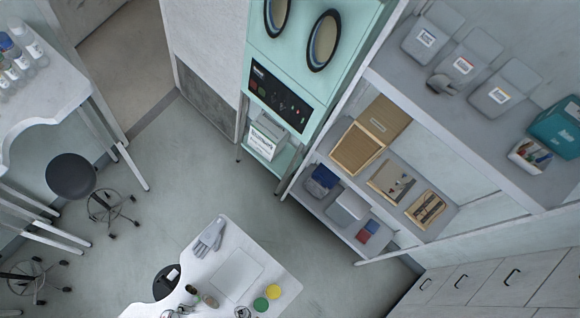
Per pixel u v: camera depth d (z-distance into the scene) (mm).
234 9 872
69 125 1179
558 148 613
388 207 981
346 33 612
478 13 596
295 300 1460
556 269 801
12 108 765
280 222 1509
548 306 737
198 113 1579
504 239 961
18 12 786
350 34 608
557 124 583
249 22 773
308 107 850
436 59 648
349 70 680
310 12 633
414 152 953
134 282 1464
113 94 1588
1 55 685
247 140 1359
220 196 1523
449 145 649
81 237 1490
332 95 760
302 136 976
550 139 610
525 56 595
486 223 964
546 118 588
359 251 1333
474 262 1126
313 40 690
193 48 1181
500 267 987
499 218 916
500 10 570
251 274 709
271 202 1522
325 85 752
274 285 675
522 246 933
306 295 1464
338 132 1012
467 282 1068
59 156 997
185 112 1579
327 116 901
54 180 984
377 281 1476
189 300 708
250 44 830
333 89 743
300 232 1503
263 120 1199
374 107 807
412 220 973
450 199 986
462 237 826
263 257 722
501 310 846
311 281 1473
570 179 616
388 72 643
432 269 1343
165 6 1113
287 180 1537
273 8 756
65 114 784
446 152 874
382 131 798
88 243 1439
